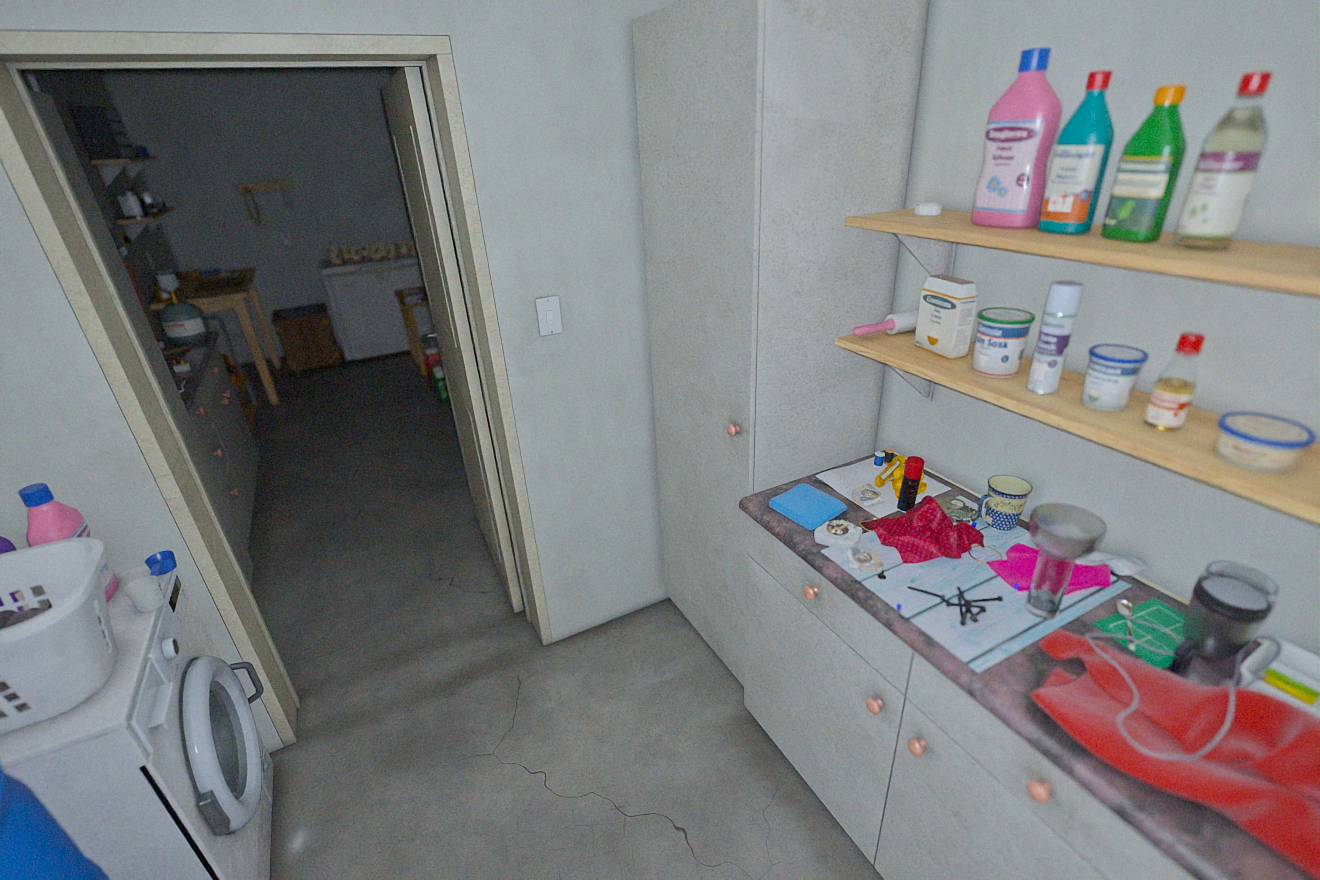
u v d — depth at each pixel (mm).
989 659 1181
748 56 1341
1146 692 1058
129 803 1280
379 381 5345
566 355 2067
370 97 5631
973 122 1439
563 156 1821
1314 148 968
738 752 2047
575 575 2444
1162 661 1156
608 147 1870
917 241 1500
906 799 1441
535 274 1916
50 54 1290
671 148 1709
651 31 1650
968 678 1149
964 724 1215
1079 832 1041
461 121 1666
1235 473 972
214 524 1916
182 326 3384
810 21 1341
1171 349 1205
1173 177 1028
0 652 1109
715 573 2152
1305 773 898
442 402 4851
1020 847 1166
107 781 1242
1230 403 1144
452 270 2024
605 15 1728
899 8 1428
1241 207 966
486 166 1736
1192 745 977
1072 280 1335
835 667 1564
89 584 1209
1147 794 939
